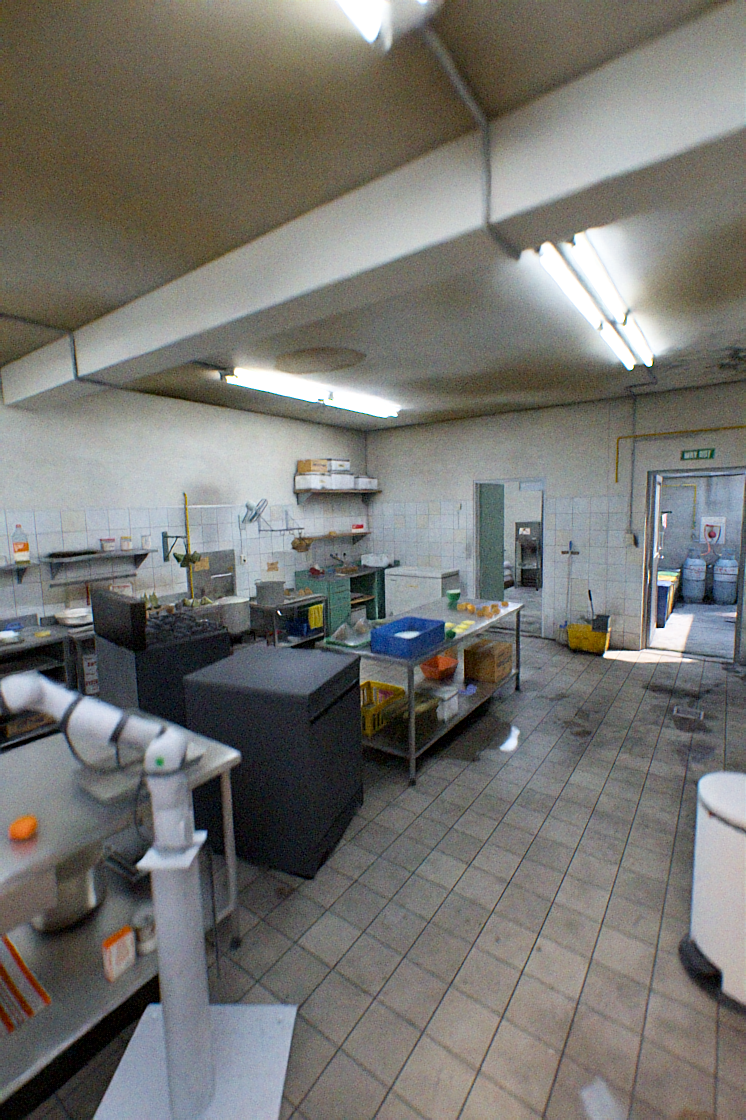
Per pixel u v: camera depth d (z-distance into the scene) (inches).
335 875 93.36
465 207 60.89
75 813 61.60
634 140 49.97
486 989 70.81
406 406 226.88
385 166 65.20
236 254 85.38
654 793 116.59
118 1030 66.52
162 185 67.86
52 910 72.41
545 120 54.58
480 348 143.76
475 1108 56.95
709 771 125.28
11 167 63.56
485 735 147.66
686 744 139.21
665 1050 62.41
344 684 101.71
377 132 59.20
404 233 66.14
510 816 109.47
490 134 58.20
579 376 179.61
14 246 82.38
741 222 80.81
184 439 202.89
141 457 188.53
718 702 166.89
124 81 51.26
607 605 231.09
